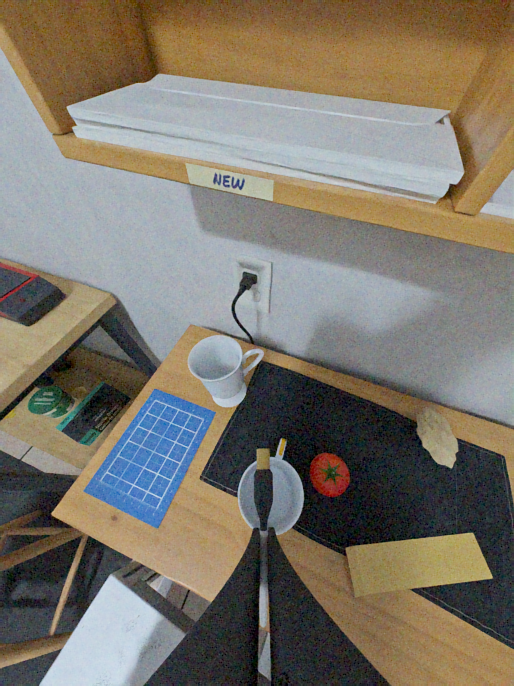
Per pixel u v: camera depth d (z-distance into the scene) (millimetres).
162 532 313
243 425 393
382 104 160
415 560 302
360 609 280
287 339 489
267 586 101
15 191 416
